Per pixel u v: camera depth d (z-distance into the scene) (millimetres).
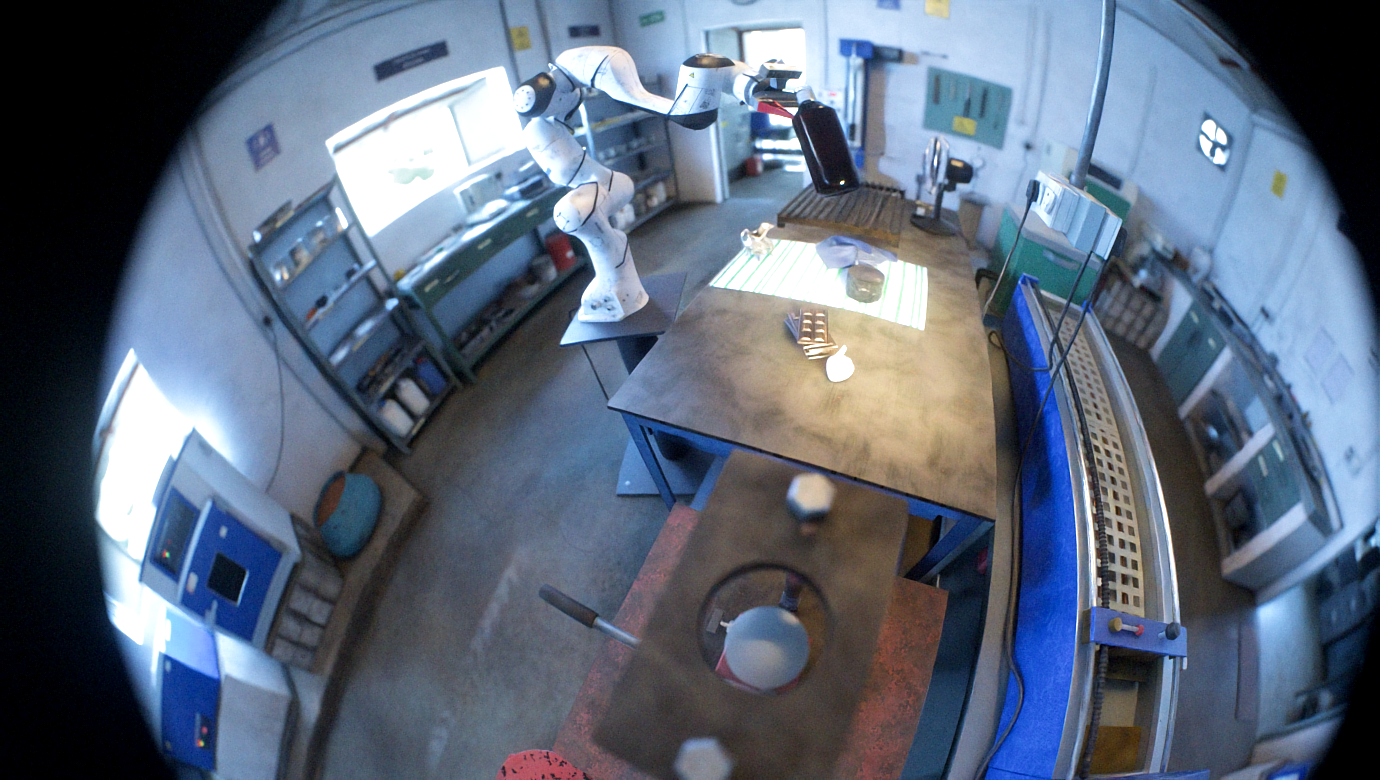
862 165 2514
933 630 596
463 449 1769
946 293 893
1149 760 217
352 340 1294
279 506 1007
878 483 577
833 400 681
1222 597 805
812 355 751
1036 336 783
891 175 2644
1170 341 1630
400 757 823
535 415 1853
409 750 855
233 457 689
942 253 1049
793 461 621
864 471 591
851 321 820
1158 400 1648
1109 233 349
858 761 482
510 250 2430
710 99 527
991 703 513
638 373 763
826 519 309
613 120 2277
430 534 1468
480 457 1722
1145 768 215
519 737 972
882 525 301
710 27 1846
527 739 971
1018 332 920
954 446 606
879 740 498
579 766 490
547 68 1687
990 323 1435
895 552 287
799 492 307
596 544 1412
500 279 2462
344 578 1207
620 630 520
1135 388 1721
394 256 1503
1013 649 563
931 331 792
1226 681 537
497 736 964
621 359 2042
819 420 657
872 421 648
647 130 2965
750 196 3668
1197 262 1224
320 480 1387
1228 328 935
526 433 1784
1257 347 770
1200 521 1097
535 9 1135
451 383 1988
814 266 976
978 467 578
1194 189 891
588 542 1418
